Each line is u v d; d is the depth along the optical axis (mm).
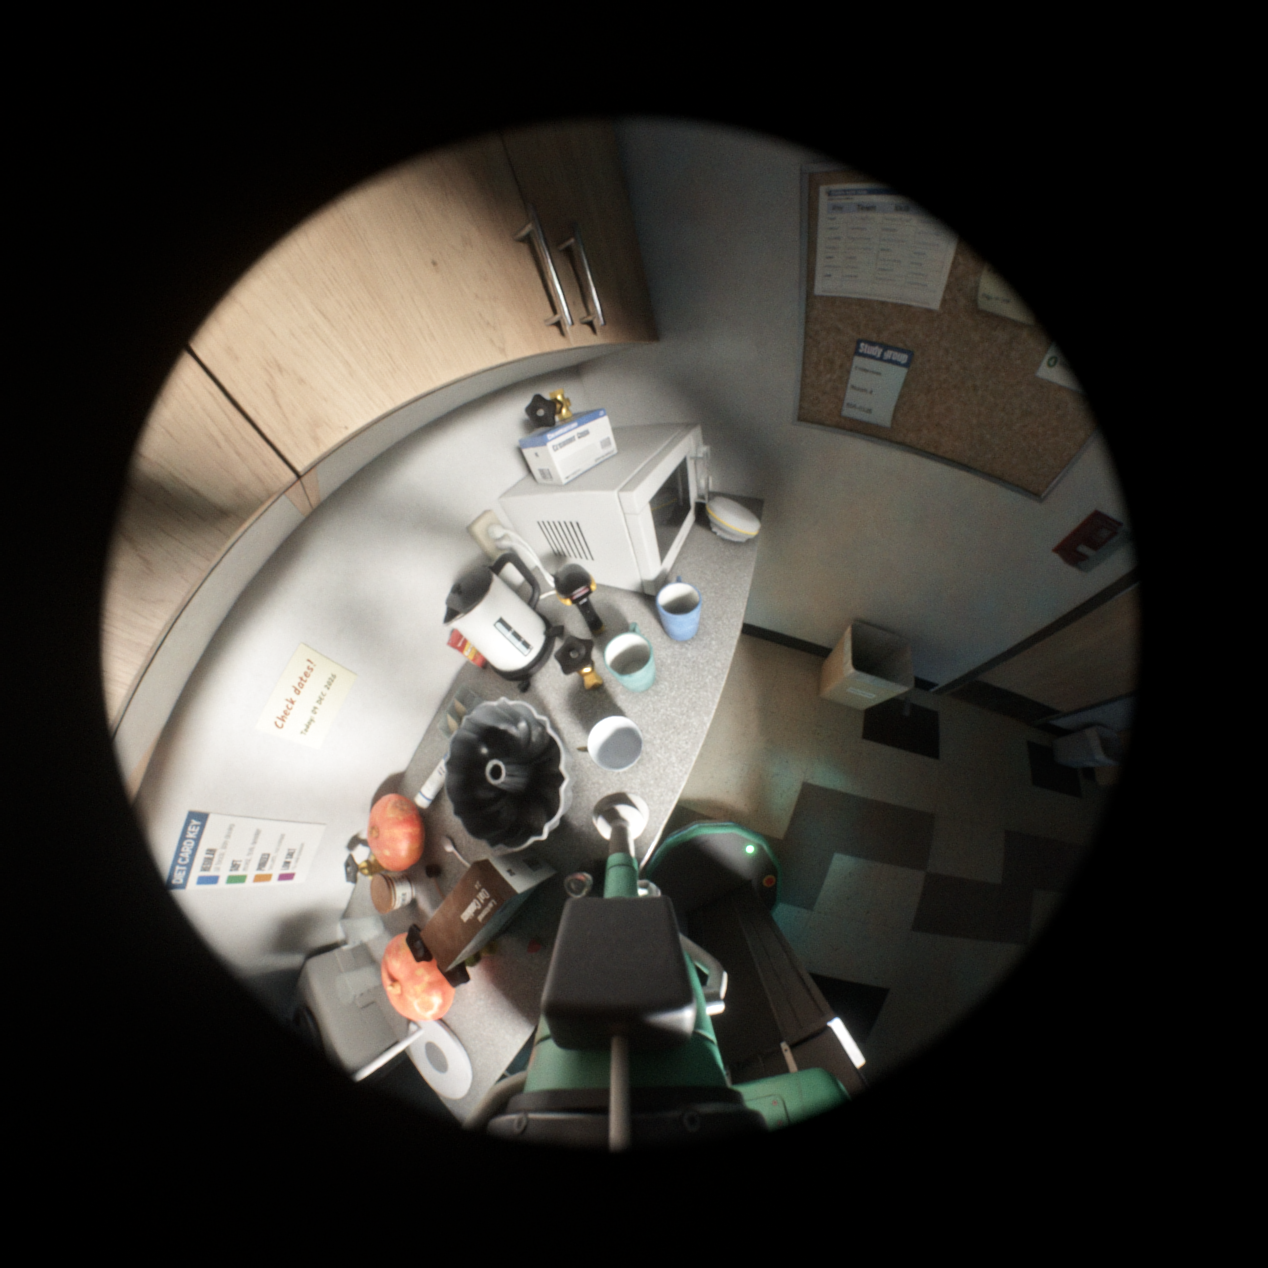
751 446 613
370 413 110
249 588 153
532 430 567
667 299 323
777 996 146
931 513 399
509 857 280
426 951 163
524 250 105
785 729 1099
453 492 457
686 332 390
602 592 628
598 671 514
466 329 131
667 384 550
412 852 306
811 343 281
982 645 495
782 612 1156
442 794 426
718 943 363
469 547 549
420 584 460
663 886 673
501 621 440
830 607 951
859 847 648
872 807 724
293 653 234
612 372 567
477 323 135
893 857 546
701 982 250
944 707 784
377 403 111
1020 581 269
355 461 189
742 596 528
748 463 668
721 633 494
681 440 467
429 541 449
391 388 113
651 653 405
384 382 105
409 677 478
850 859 634
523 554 716
